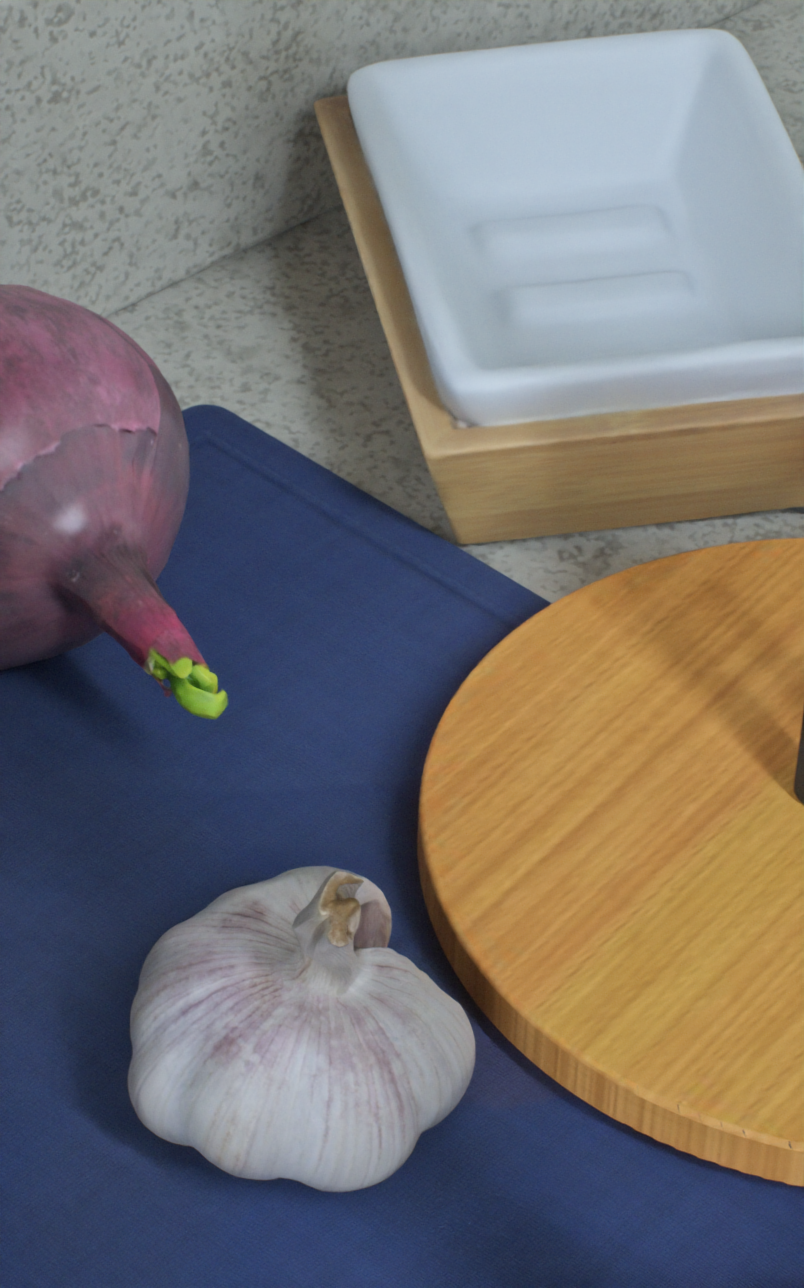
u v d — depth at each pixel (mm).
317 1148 608
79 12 758
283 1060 605
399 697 720
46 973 666
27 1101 644
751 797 684
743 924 659
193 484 768
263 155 817
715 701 705
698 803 683
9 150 765
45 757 707
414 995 615
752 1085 630
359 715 717
